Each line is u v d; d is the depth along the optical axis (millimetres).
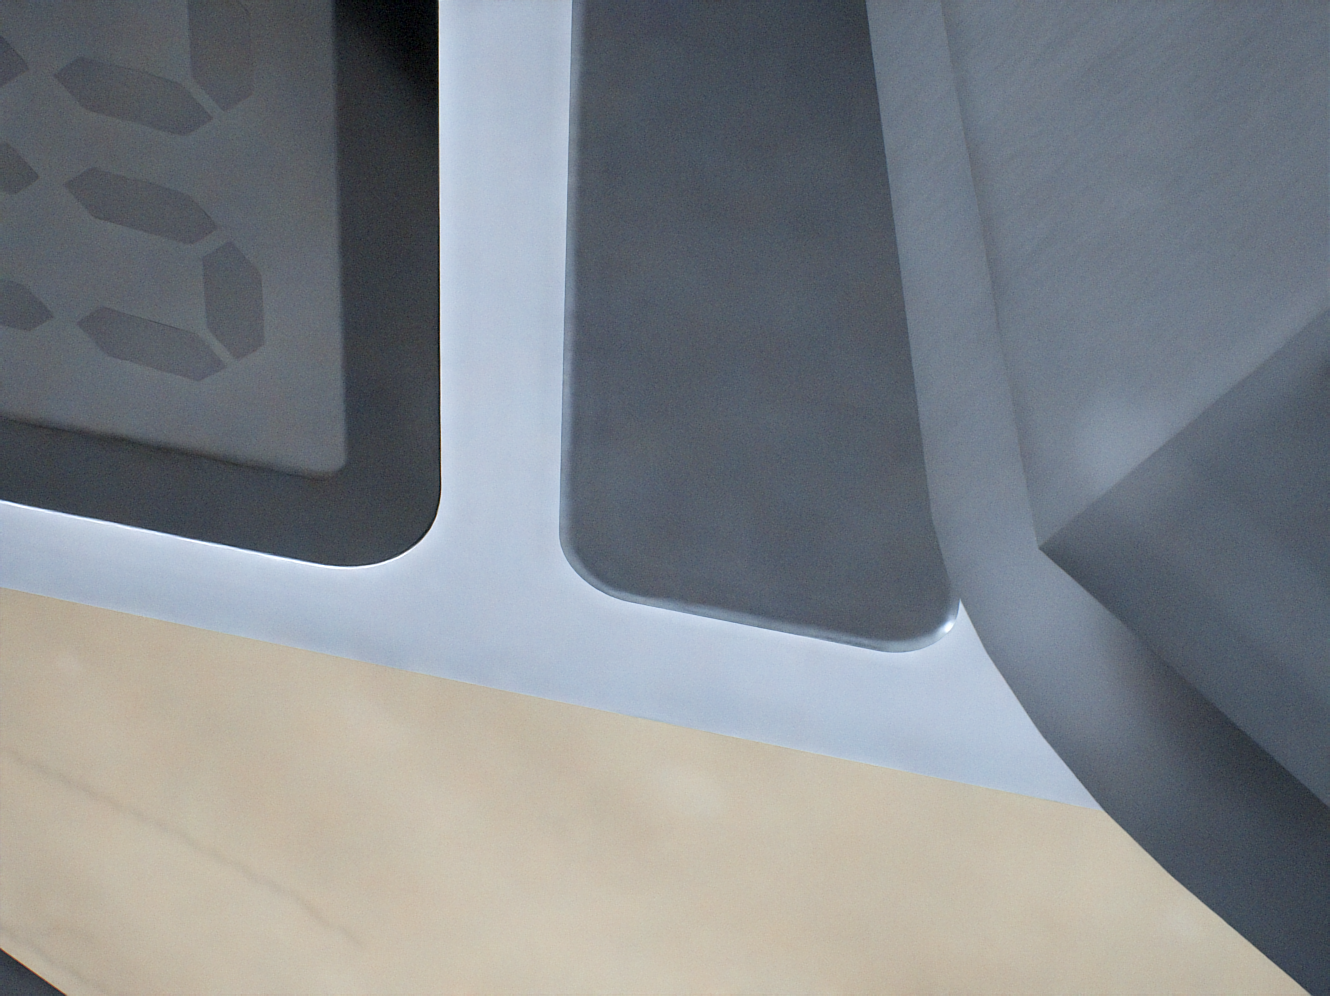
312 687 155
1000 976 156
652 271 102
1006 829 150
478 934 163
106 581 117
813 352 103
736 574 109
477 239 103
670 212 101
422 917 163
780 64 96
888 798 150
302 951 167
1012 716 110
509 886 160
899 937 156
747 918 158
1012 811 149
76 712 160
